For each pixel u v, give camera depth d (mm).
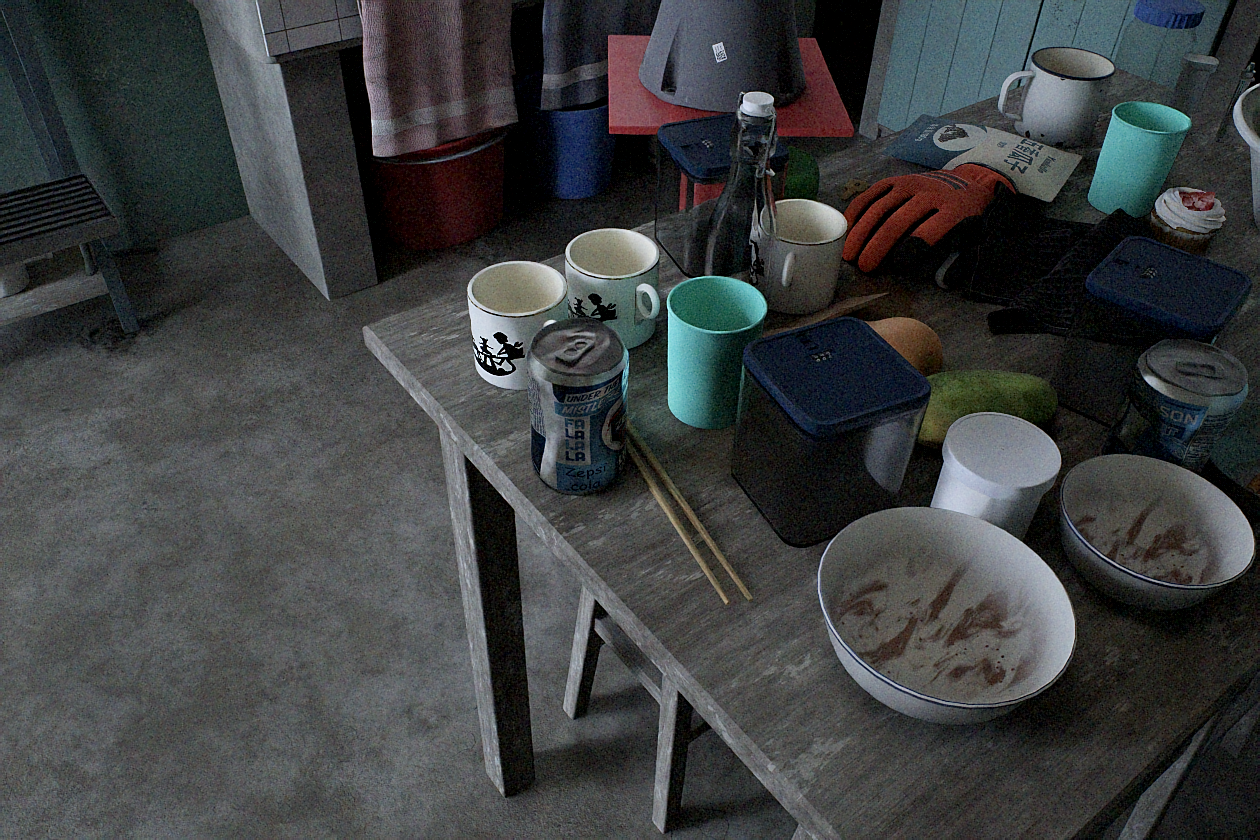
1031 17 2311
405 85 1912
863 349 689
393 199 2275
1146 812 1234
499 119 2070
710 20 1332
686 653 634
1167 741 595
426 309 908
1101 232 953
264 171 2215
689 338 738
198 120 2276
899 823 553
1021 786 571
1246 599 677
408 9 1829
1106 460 699
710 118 957
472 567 1044
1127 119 1058
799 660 632
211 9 1926
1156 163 1016
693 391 770
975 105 1269
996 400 742
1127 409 726
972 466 646
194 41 2180
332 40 1844
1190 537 692
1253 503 712
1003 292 941
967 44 2472
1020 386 758
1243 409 780
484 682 1188
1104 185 1056
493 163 2334
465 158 2252
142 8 2084
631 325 852
